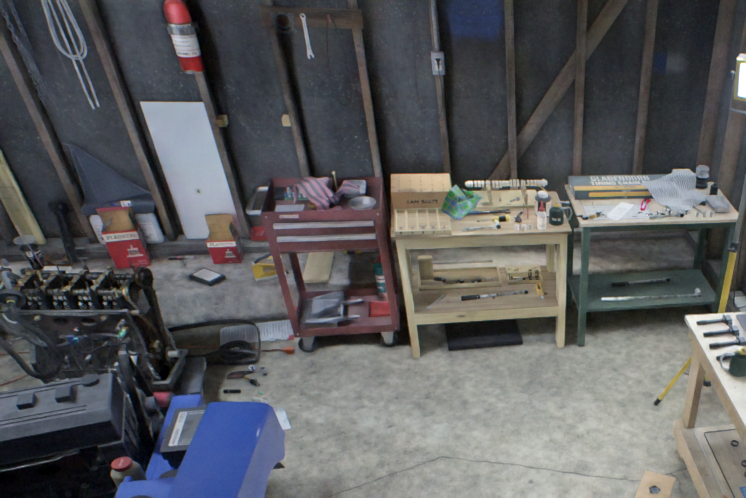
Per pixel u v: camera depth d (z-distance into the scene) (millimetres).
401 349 4068
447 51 4011
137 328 3129
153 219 4122
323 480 3265
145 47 3662
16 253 4036
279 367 3852
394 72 4017
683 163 4800
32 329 2932
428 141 4304
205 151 4012
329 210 3440
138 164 4007
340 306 4017
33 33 3515
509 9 3873
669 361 4205
